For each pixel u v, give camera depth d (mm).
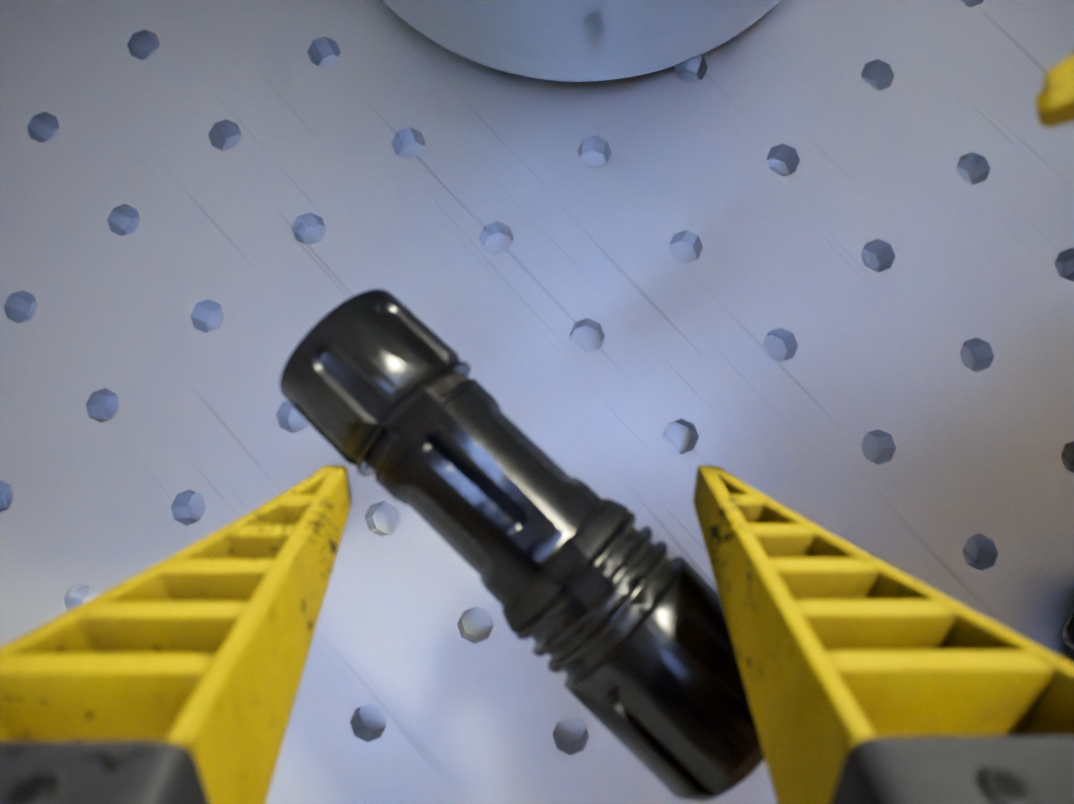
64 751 71
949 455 261
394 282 271
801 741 86
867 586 105
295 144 278
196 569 103
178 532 262
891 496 259
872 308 267
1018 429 261
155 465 265
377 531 268
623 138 276
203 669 83
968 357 276
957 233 270
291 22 283
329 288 271
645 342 267
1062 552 256
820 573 103
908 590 100
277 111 279
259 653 91
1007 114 274
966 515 258
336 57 294
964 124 274
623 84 278
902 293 267
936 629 95
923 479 260
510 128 277
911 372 264
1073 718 83
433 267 272
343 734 254
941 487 260
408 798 251
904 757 71
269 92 280
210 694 79
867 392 264
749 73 278
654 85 278
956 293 267
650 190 273
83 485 265
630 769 251
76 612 92
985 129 274
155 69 282
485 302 270
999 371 264
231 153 278
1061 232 269
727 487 132
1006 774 69
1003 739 73
